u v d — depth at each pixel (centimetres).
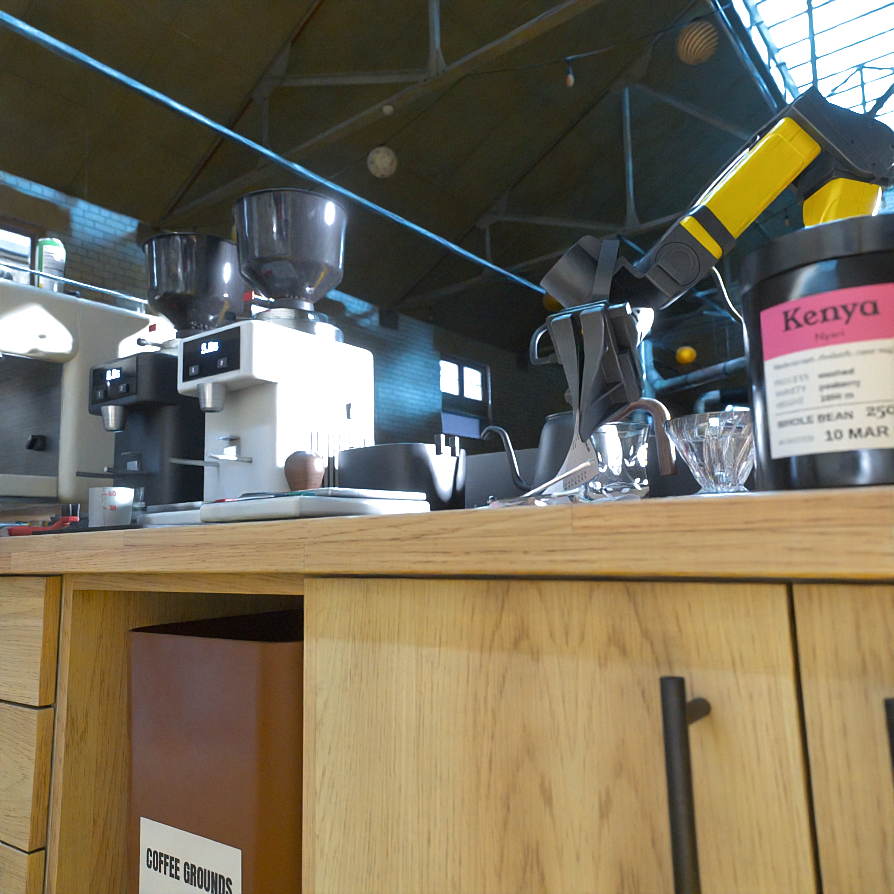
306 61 813.4
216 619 90.7
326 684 55.3
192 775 70.6
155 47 736.3
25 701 81.7
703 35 495.2
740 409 1055.0
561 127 1060.2
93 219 848.1
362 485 106.5
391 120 925.0
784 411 37.6
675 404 1762.6
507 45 615.2
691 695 39.5
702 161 1270.0
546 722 44.3
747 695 37.8
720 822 38.1
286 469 86.7
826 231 36.7
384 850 50.7
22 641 83.4
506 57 920.1
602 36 957.0
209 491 119.2
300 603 107.3
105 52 721.4
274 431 112.3
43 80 719.7
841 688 35.4
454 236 1158.8
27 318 136.3
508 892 44.9
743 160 83.7
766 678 37.4
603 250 79.1
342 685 54.4
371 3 790.5
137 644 77.3
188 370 117.7
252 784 65.5
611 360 71.5
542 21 590.4
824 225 36.7
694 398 1737.0
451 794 47.9
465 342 1414.1
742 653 38.1
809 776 36.9
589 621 43.3
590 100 1040.7
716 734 38.6
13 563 82.1
